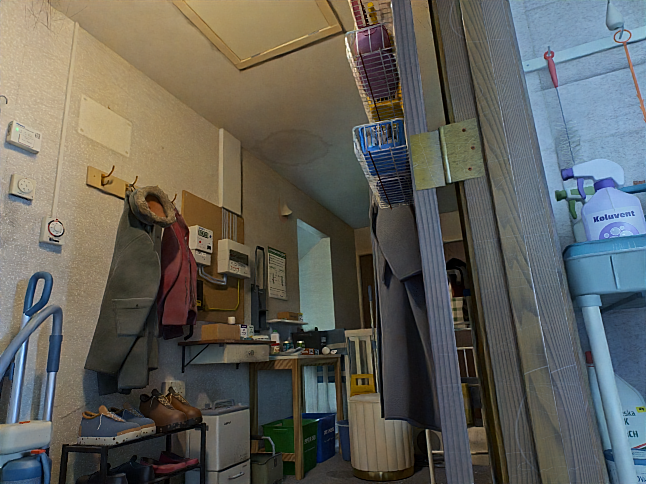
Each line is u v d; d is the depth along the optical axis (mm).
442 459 2840
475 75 664
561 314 555
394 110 1246
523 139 624
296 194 4104
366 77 1085
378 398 2589
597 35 1080
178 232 2287
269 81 2564
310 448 2831
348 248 5271
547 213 616
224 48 2258
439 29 734
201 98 2691
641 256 609
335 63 2439
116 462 1898
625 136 1003
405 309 1315
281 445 2760
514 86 647
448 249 5064
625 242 736
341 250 5026
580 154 1010
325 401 3461
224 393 2656
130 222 2000
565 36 1113
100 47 2178
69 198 1887
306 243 4644
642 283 604
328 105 2838
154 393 1970
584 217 809
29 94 1791
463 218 648
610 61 1054
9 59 1736
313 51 2334
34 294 1682
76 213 1907
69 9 1981
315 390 3518
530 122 654
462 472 567
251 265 3171
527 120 657
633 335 914
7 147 1674
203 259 2550
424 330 1269
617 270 618
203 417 2217
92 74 2106
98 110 2106
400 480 2465
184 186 2612
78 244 1892
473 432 1899
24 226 1687
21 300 1634
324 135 3215
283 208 3778
